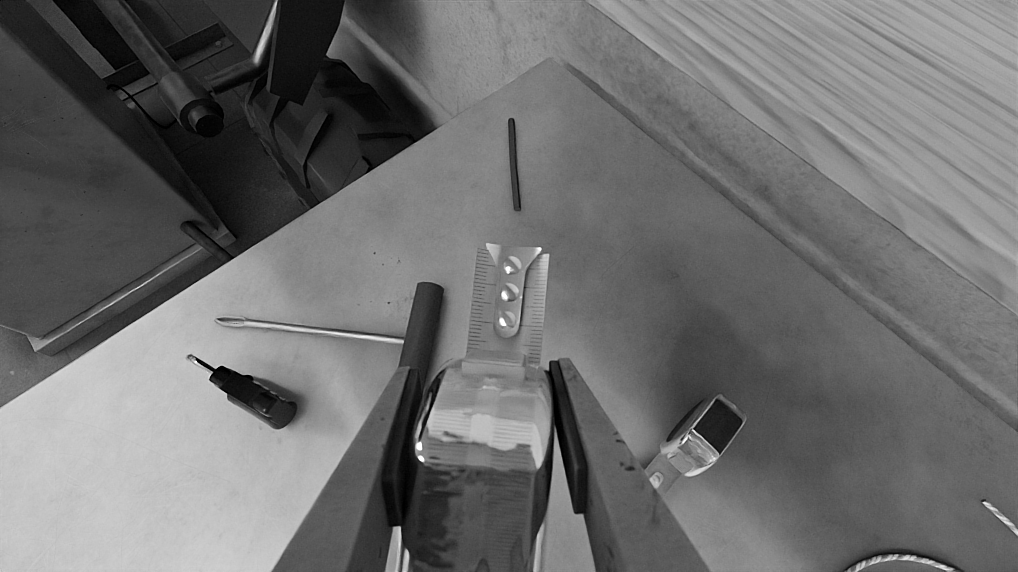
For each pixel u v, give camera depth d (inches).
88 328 50.63
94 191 41.94
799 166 14.88
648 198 16.80
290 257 15.65
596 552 2.80
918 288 14.33
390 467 2.97
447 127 17.94
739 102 7.80
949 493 13.07
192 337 14.50
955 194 6.54
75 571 12.01
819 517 12.77
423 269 15.55
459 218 16.35
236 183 59.16
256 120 35.10
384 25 32.18
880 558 12.28
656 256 15.88
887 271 14.77
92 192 41.88
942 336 14.69
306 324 14.73
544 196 16.76
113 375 14.00
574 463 2.96
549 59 19.45
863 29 7.83
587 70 19.60
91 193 41.89
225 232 54.12
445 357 14.38
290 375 14.09
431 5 25.92
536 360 4.82
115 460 13.07
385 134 32.67
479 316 4.93
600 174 17.18
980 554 12.48
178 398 13.77
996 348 13.62
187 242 52.40
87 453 13.13
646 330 14.82
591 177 17.12
